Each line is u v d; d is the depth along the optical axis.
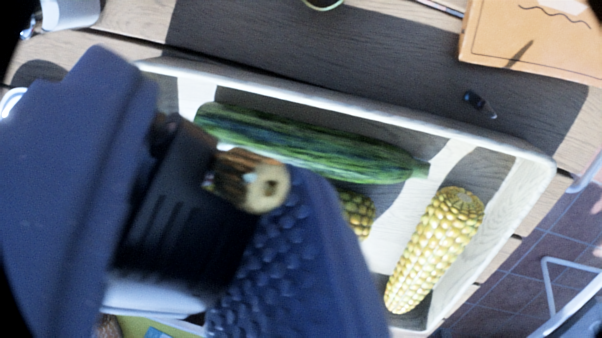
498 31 0.188
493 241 0.260
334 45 0.222
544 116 0.226
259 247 0.059
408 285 0.295
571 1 0.166
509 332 1.624
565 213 1.110
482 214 0.237
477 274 0.277
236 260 0.057
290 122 0.228
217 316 0.060
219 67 0.230
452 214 0.235
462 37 0.198
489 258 0.263
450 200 0.240
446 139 0.244
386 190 0.281
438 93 0.231
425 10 0.199
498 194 0.263
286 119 0.230
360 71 0.230
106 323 1.447
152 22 0.228
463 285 0.291
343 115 0.245
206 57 0.247
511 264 1.306
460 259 0.306
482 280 0.344
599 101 0.209
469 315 1.563
